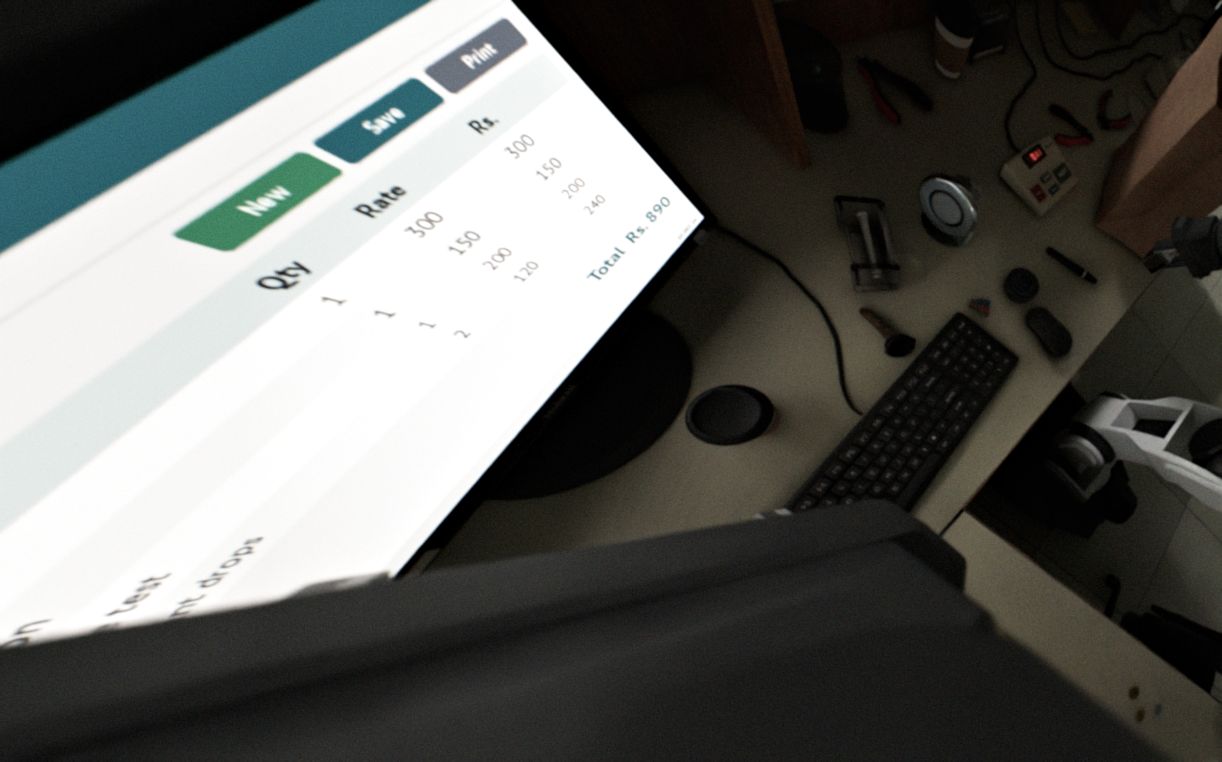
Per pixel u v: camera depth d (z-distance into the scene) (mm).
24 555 133
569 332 284
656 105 442
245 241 147
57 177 115
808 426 474
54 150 113
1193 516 1856
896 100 607
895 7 594
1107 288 802
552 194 236
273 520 185
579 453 360
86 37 112
